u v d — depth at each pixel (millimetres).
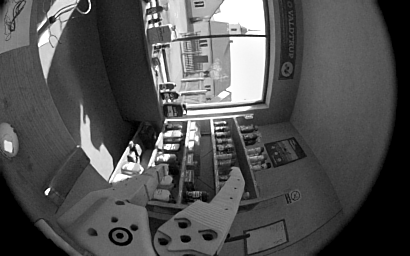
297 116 1603
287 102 1690
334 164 636
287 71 1491
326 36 818
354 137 440
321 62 1007
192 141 1438
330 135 834
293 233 336
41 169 84
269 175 1081
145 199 62
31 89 100
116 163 1372
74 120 868
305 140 1331
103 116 1316
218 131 1546
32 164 67
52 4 464
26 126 79
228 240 196
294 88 1585
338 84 752
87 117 1052
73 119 858
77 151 181
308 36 1153
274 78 1557
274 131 1708
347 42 516
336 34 648
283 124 1795
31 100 99
